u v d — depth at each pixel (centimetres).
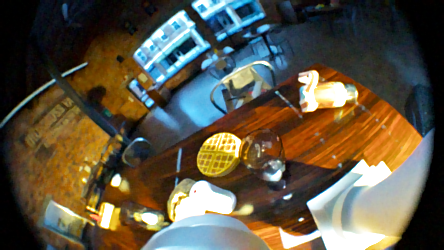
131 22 370.5
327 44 174.4
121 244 35.3
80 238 185.9
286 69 205.4
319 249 10.8
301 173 25.6
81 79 432.9
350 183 15.1
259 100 54.2
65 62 268.2
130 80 555.7
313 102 25.8
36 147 134.4
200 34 474.7
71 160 276.9
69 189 214.3
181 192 33.3
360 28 124.0
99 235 49.0
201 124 248.0
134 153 121.3
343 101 24.4
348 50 127.6
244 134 46.5
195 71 571.0
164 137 313.7
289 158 30.4
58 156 224.4
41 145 159.8
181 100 436.6
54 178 172.6
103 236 46.0
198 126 249.6
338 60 134.4
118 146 544.6
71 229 189.0
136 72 528.0
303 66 181.4
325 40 186.3
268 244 18.1
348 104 25.9
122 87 561.1
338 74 34.1
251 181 32.7
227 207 26.6
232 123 54.7
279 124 39.9
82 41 292.5
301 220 18.1
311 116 33.6
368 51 92.5
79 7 132.8
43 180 122.7
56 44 149.5
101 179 356.2
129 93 591.4
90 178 296.3
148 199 51.2
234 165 38.0
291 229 18.0
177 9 378.8
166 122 379.5
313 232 14.5
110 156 435.3
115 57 454.6
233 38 485.9
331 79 35.5
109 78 513.3
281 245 16.4
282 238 17.5
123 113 664.6
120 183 85.0
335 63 136.0
